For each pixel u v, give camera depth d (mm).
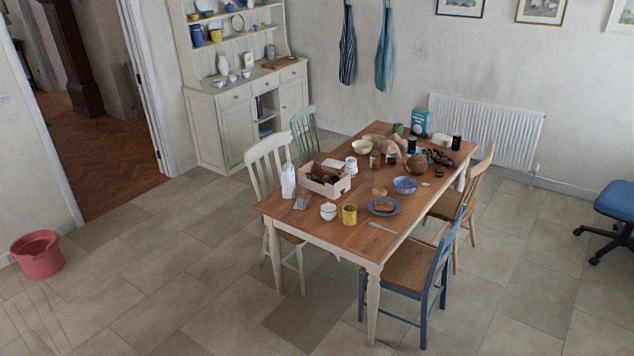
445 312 2674
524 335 2507
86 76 5571
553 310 2661
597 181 3592
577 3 3136
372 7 4122
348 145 3091
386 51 4096
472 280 2907
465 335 2519
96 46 5261
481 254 3132
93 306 2808
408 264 2425
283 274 3014
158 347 2513
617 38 3085
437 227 3429
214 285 2941
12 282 3028
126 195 3998
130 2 3400
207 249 3279
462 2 3596
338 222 2284
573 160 3633
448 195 3028
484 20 3569
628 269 2954
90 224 3612
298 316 2682
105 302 2835
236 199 3880
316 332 2571
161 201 3890
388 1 3999
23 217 3195
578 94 3392
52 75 6649
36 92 6777
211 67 4247
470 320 2614
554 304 2702
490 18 3535
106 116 5776
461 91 3957
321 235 2195
